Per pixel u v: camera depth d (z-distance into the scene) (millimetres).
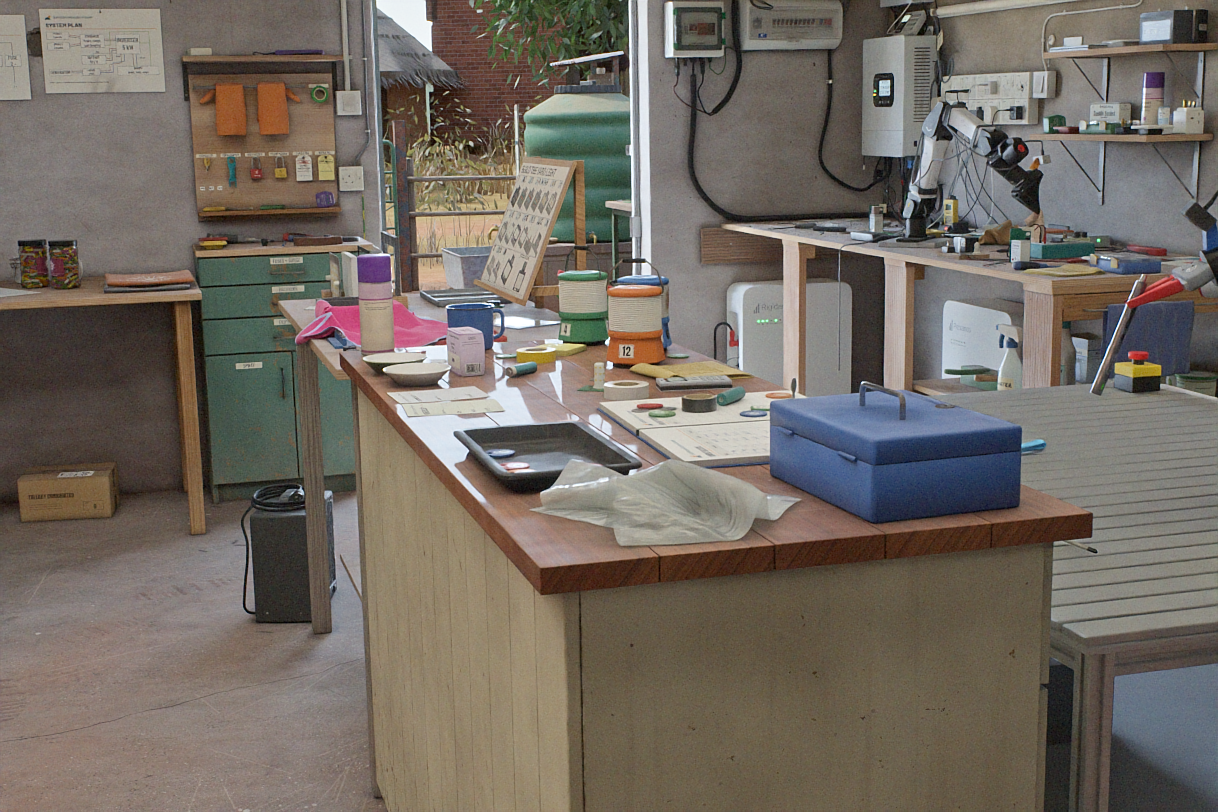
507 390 2482
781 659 1625
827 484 1732
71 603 4523
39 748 3482
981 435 1670
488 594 1896
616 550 1566
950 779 1708
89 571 4841
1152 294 2325
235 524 5371
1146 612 1907
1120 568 2084
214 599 4536
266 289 5558
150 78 5624
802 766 1654
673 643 1587
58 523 5429
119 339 5755
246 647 4120
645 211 6290
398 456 2503
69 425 5760
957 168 5922
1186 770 2700
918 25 6027
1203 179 4572
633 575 1540
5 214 5574
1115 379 3393
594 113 10224
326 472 5731
